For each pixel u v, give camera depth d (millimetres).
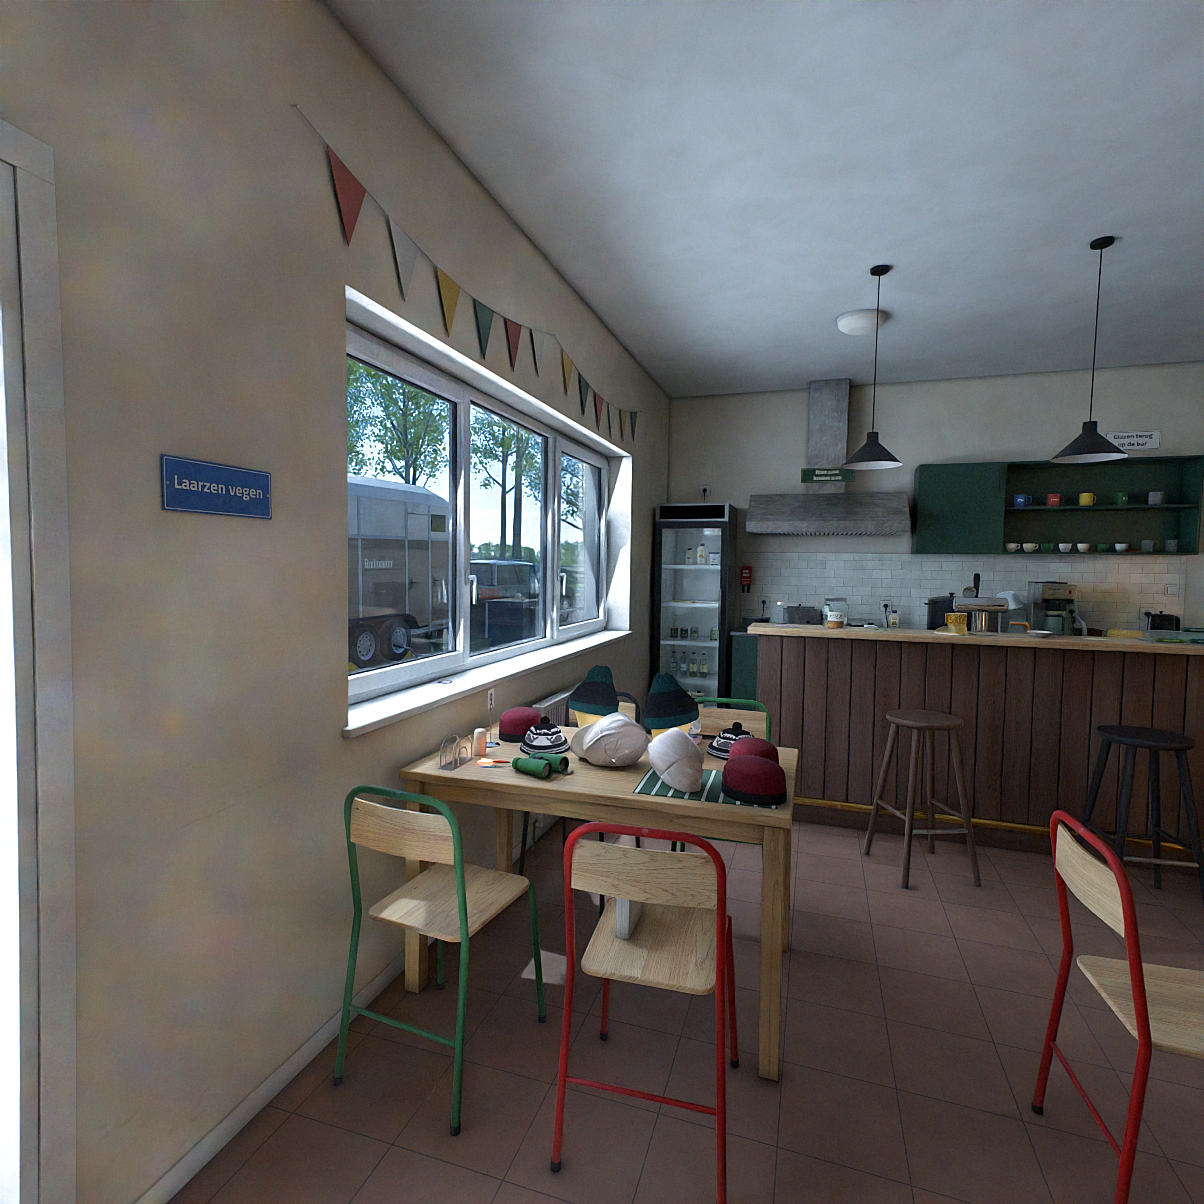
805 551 5892
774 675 3803
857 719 3678
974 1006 2248
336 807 2028
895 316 4141
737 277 3605
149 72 1425
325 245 1917
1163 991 1615
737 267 3486
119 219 1369
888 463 3594
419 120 2335
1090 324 4264
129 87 1386
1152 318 4164
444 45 2039
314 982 1967
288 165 1783
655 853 1527
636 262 3442
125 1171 1451
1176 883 3174
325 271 1919
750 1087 1881
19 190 1200
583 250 3321
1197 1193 1614
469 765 2281
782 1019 2159
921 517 5343
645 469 5439
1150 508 5004
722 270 3522
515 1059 1969
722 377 5506
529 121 2371
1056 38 1997
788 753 2487
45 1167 1296
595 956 1696
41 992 1273
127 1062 1442
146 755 1452
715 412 6077
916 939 2637
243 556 1674
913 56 2061
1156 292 3779
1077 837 3152
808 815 3792
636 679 5368
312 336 1876
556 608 4144
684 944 1755
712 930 1824
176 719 1515
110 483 1362
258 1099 1778
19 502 1213
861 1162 1659
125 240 1381
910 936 2657
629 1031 2091
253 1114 1765
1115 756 3324
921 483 5332
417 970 2255
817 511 5416
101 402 1342
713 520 5474
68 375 1284
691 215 2979
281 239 1764
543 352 3403
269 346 1734
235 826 1678
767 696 3820
